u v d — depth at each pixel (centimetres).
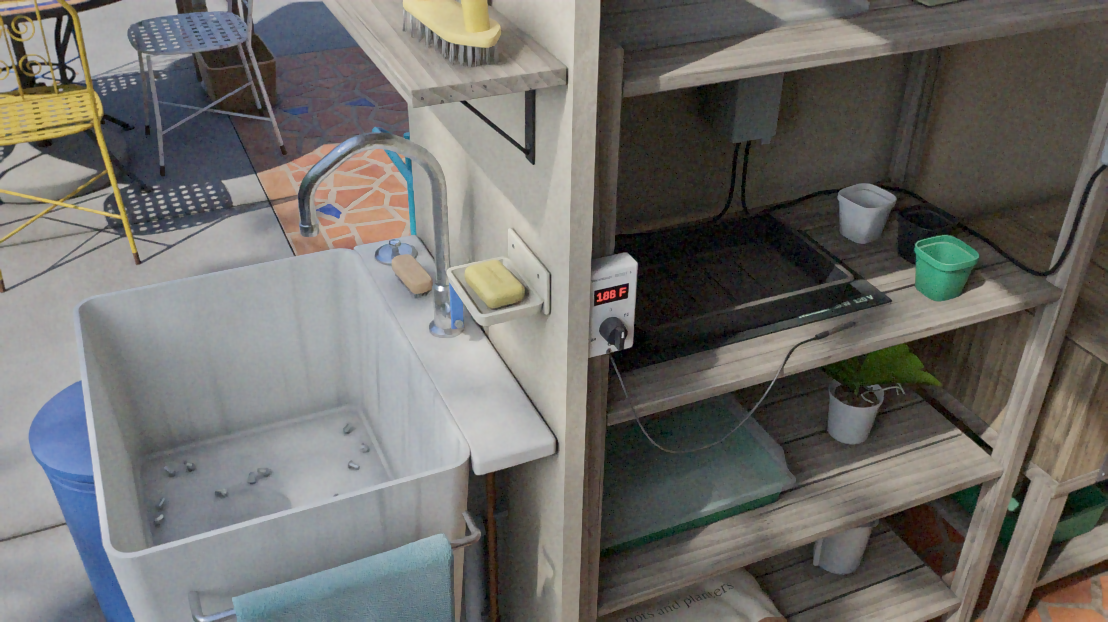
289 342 181.7
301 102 449.3
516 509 164.8
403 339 156.4
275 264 174.1
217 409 181.9
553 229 124.8
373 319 171.6
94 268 335.8
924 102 194.9
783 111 189.3
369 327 175.2
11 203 370.0
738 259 177.6
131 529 147.4
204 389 179.2
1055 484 195.9
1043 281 175.0
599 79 116.4
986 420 209.2
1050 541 206.7
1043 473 198.0
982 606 227.7
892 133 203.2
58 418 200.3
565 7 108.3
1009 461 193.0
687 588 204.9
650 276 172.7
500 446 136.9
